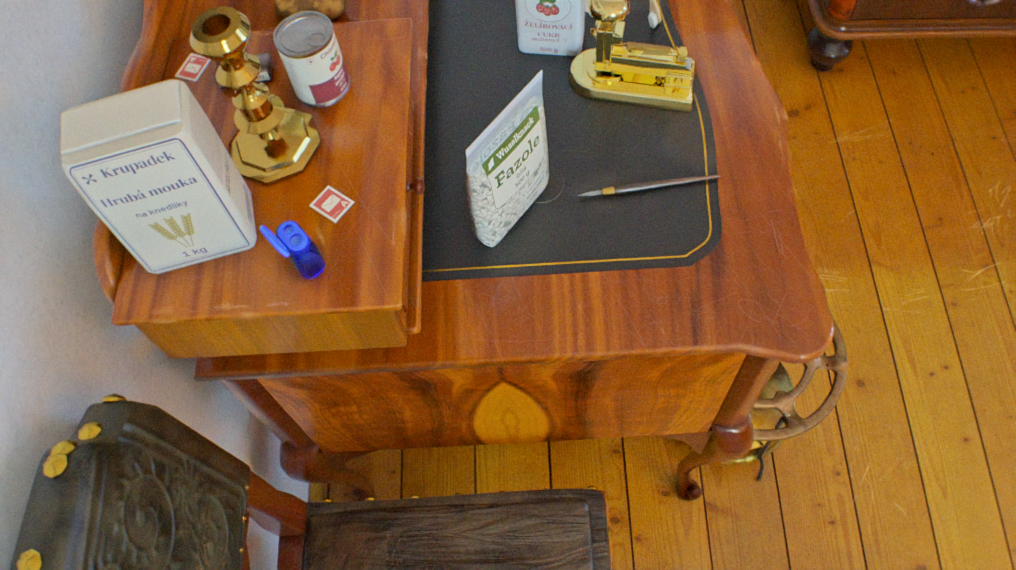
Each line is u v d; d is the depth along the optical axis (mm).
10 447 667
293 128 752
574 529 1052
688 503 1537
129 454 677
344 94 785
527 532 1052
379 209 725
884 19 1792
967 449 1555
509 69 1040
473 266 913
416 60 959
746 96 1006
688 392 1012
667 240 918
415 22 987
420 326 810
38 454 707
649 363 923
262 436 1307
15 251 691
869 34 1809
